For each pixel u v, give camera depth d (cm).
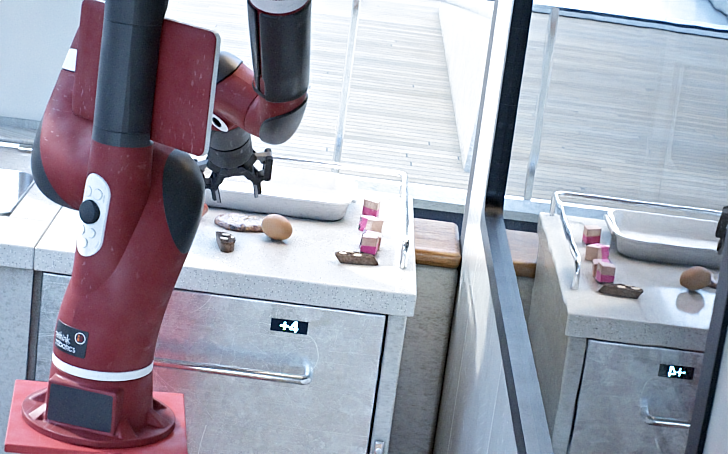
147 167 240.0
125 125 236.3
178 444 246.0
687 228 359.7
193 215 244.0
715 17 347.9
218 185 313.0
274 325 301.4
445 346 367.6
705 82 571.5
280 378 298.6
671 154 365.8
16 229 304.7
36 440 240.6
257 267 301.4
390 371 303.3
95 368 242.1
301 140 588.3
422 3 908.9
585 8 349.3
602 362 274.8
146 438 244.1
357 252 312.0
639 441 244.9
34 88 359.9
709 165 366.3
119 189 238.1
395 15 860.8
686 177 357.4
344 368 303.3
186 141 235.5
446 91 696.8
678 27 344.7
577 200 359.3
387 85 693.7
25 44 357.3
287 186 351.2
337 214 333.1
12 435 241.1
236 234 318.3
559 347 324.1
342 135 529.7
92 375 242.3
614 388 264.2
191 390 304.6
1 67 358.8
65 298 244.0
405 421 371.8
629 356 293.1
